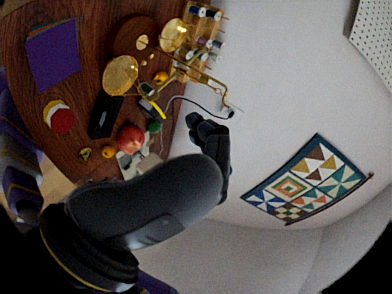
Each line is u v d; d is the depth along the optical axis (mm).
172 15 350
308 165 484
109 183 52
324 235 446
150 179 57
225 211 1036
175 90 606
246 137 626
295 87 432
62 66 168
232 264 644
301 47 368
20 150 204
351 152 351
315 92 394
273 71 456
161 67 449
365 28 170
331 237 363
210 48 488
